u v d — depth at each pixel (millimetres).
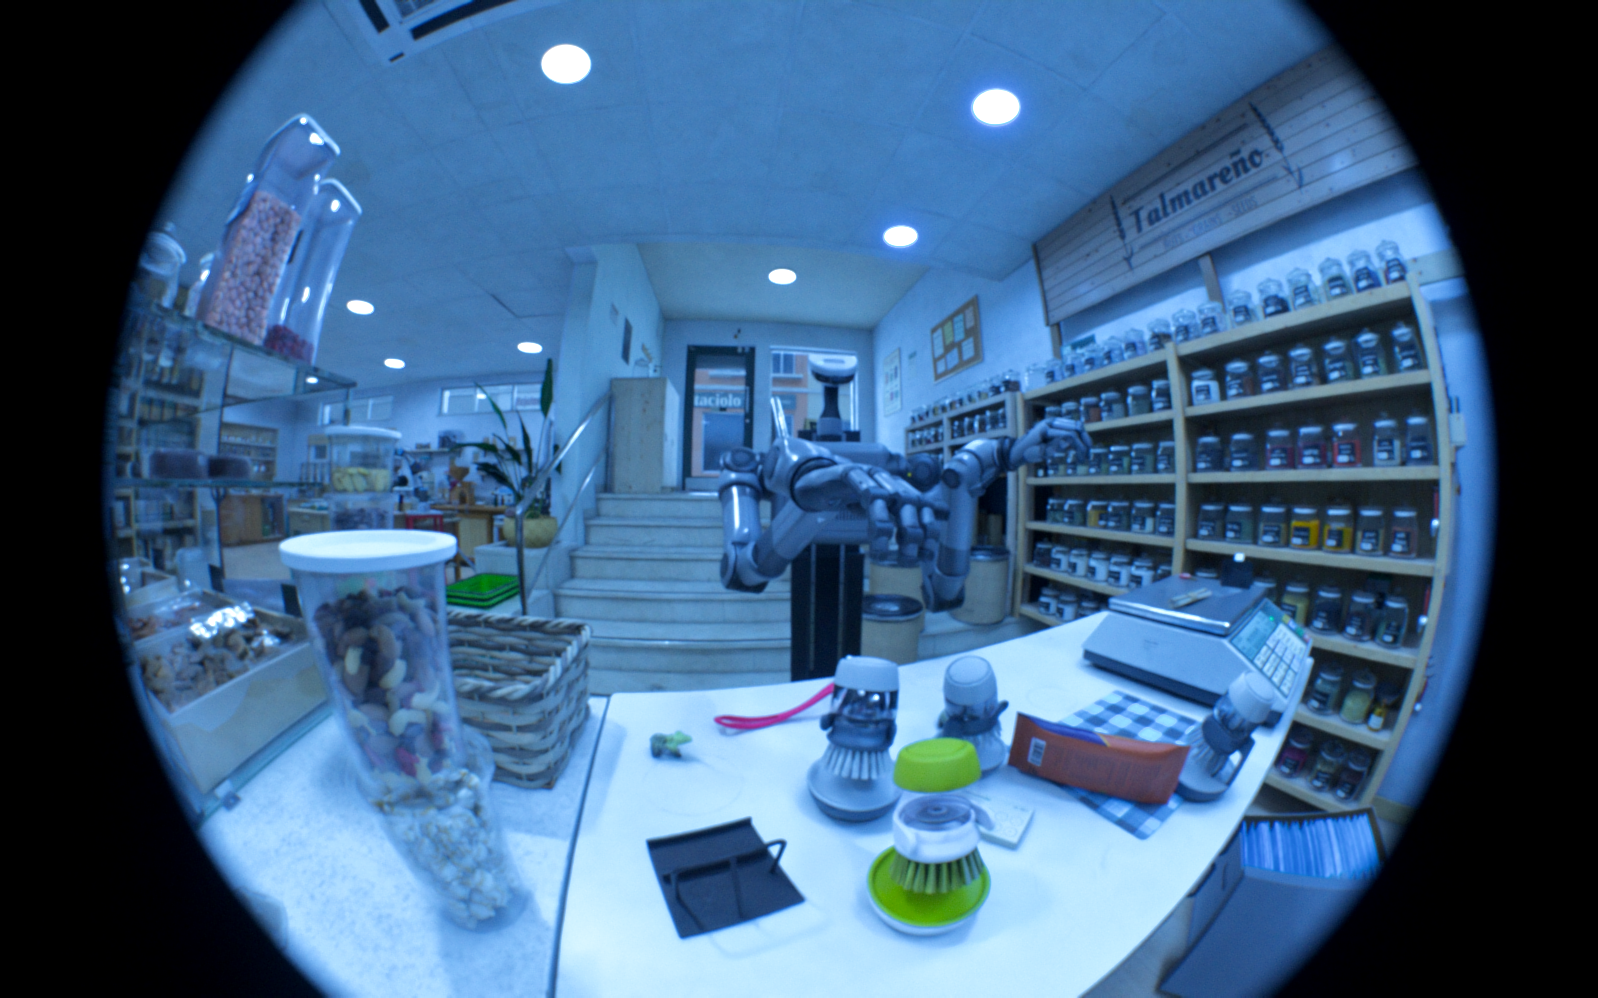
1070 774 296
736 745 437
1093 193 1563
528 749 294
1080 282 1863
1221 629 348
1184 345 1118
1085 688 505
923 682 605
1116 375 1622
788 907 203
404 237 1611
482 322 3241
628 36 839
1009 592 2294
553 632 474
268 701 150
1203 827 166
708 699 551
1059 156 1373
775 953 159
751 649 1996
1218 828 153
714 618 2251
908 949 156
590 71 968
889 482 338
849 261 3978
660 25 819
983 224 2108
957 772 207
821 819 311
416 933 74
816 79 1159
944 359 3801
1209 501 1217
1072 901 160
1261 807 502
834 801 311
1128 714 401
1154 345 1288
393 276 1982
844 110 1336
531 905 156
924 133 1430
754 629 2177
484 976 73
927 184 1813
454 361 4209
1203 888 352
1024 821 262
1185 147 907
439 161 1150
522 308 3143
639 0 681
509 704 282
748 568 694
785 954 158
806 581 1146
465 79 753
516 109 1041
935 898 189
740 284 4527
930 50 945
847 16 828
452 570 4129
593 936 147
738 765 397
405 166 1058
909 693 571
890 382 5257
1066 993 79
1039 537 2342
